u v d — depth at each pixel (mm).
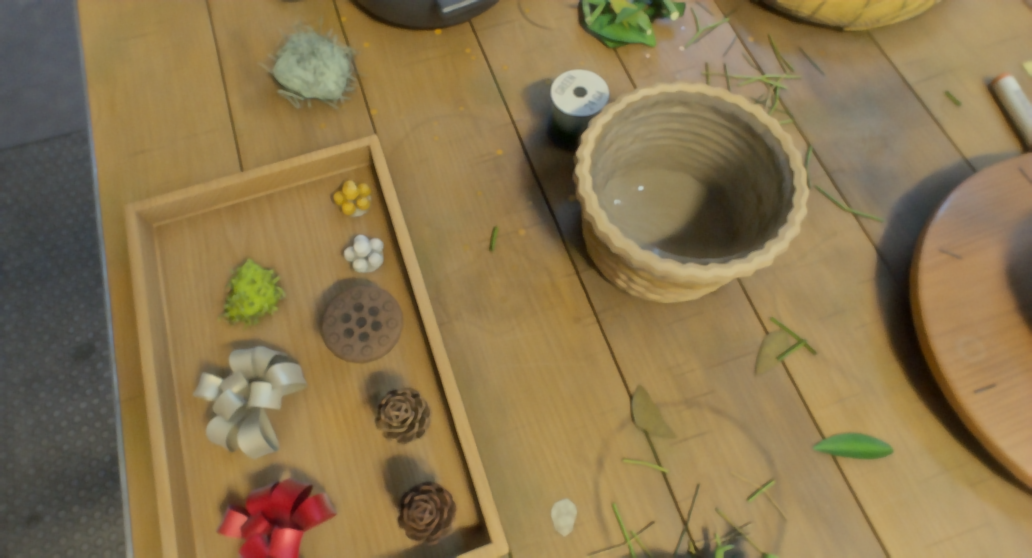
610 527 417
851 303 481
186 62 574
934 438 441
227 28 591
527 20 596
